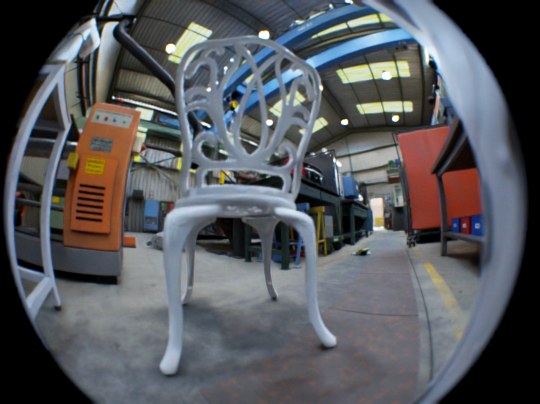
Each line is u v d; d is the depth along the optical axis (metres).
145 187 6.342
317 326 0.346
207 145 8.277
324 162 2.963
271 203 0.367
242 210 0.434
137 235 4.129
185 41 3.701
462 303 0.194
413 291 0.504
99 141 0.556
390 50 2.136
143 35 2.501
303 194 1.671
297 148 13.262
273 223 0.669
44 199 0.164
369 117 8.757
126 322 0.323
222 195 0.334
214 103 0.324
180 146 7.749
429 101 0.862
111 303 0.392
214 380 0.204
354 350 0.281
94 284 0.470
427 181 1.561
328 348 0.320
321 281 0.963
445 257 0.769
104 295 0.424
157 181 6.810
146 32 2.450
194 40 3.806
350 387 0.151
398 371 0.132
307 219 0.395
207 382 0.193
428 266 0.746
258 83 0.345
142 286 0.683
